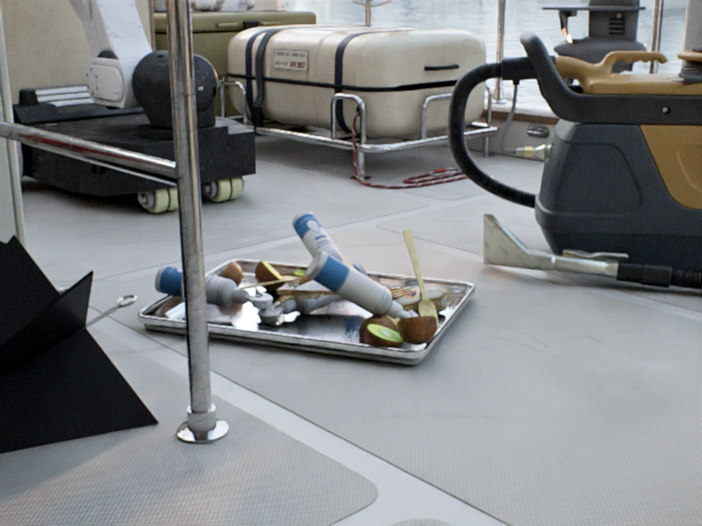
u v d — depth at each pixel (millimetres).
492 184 1835
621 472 974
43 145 1223
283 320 1429
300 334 1370
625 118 1568
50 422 1051
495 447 1030
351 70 2483
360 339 1343
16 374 1065
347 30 2640
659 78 1616
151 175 1022
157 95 2080
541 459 1003
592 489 942
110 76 2174
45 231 1977
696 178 1582
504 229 1624
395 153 2890
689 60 1581
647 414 1107
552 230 1637
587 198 1613
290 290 1399
